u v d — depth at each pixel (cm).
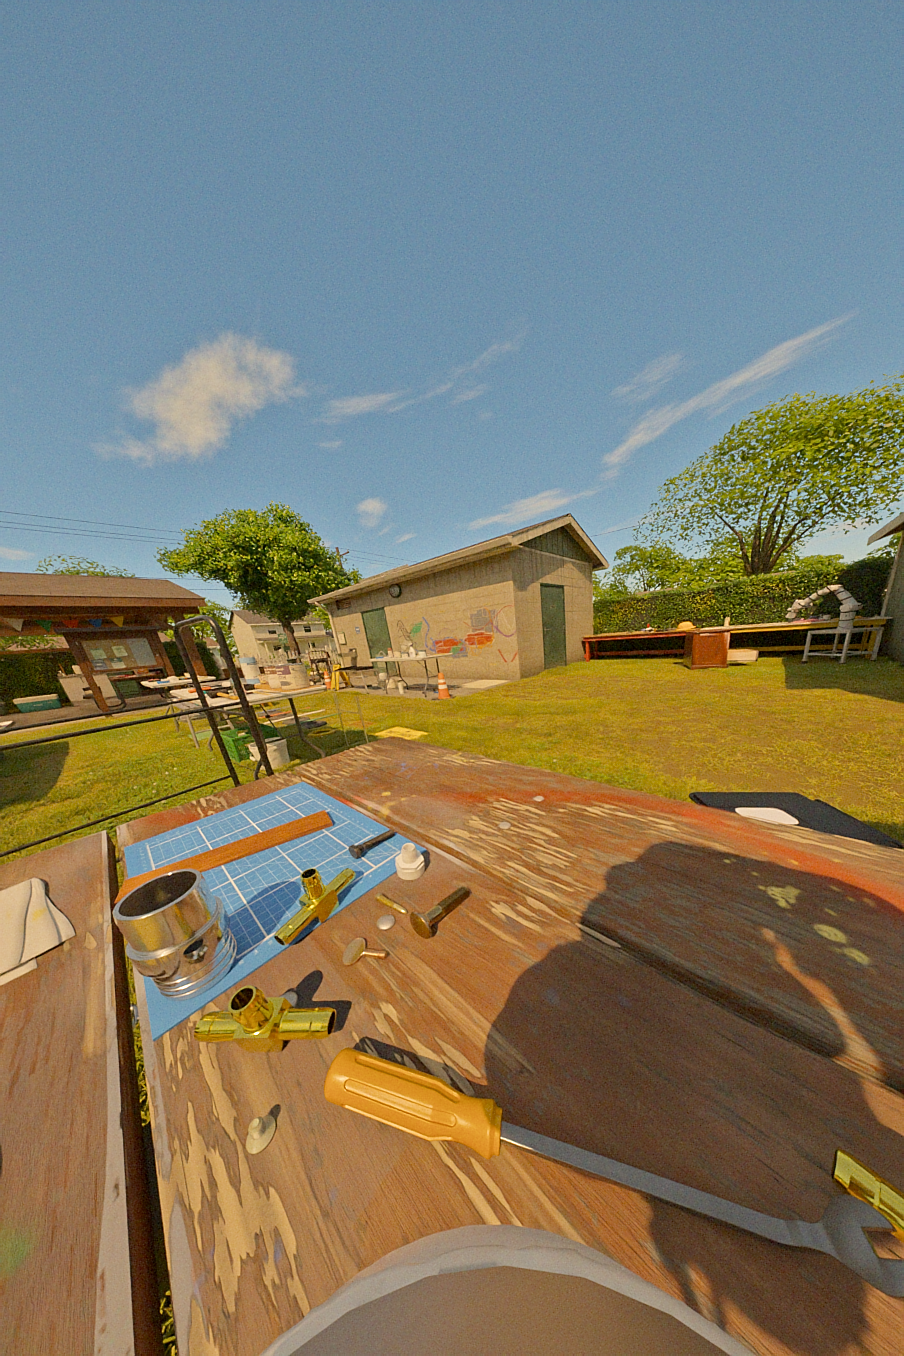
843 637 503.1
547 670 607.8
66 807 196.5
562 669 617.4
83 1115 16.3
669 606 635.4
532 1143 13.6
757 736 212.4
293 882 31.1
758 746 196.4
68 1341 10.8
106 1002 21.7
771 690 329.2
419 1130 14.1
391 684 578.4
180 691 255.8
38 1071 18.3
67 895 32.4
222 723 391.4
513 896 27.4
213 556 991.9
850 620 419.1
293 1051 18.1
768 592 540.5
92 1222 13.1
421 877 30.6
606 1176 12.7
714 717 259.2
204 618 129.5
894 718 222.9
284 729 334.2
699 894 26.0
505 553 483.8
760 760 177.2
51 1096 17.1
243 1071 17.5
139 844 40.0
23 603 434.7
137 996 21.9
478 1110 14.3
